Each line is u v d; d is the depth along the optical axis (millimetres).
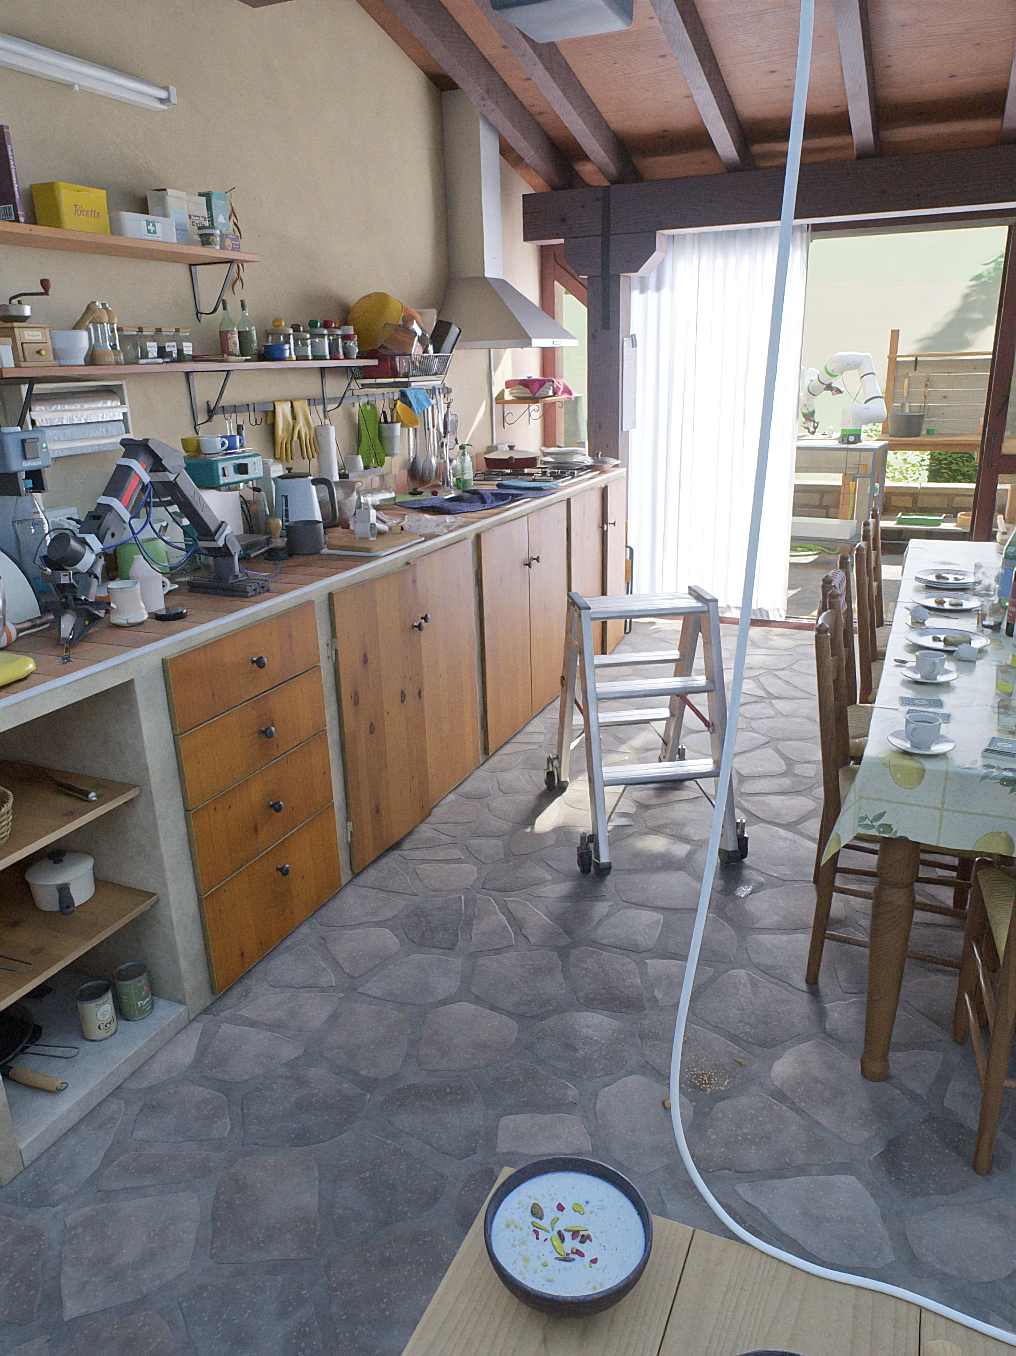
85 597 2023
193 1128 1963
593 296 4920
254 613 2340
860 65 3562
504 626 3703
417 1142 1914
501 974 2425
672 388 5217
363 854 2897
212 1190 1816
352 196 3713
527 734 3972
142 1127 1970
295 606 2470
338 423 3786
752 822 3173
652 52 3816
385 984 2400
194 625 2181
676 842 3055
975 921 2029
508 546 3658
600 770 2823
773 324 548
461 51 3743
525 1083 2059
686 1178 1811
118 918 2085
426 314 3969
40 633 2155
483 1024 2245
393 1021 2265
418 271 4221
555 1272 698
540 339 4276
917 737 1769
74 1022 2215
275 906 2513
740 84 4012
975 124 4214
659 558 5536
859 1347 682
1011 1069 2059
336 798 2767
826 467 7110
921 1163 1827
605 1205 752
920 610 2609
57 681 1822
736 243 4853
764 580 5316
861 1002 2282
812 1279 733
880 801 1772
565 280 5411
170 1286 1629
